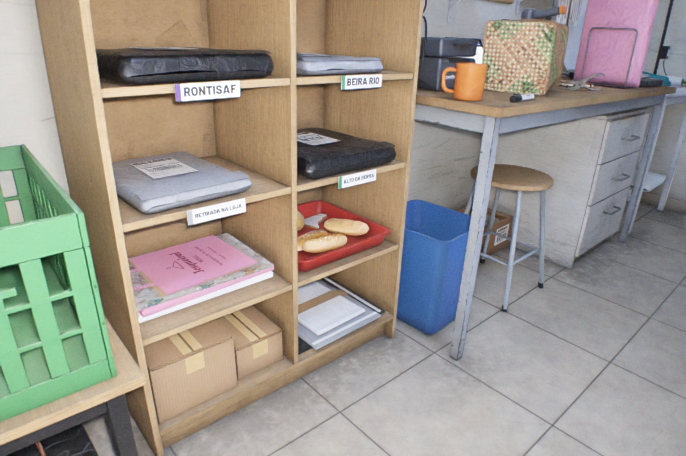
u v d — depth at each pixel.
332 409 1.232
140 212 0.886
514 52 1.356
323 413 1.218
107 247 0.895
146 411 1.003
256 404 1.239
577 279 1.943
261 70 0.916
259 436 1.139
